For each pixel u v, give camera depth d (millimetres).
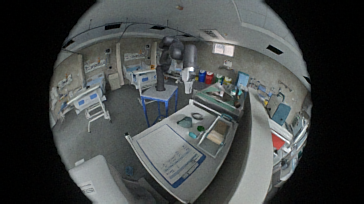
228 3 352
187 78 372
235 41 2125
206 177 248
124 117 1624
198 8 760
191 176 257
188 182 232
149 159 308
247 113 623
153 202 271
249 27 763
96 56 1715
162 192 564
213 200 142
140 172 754
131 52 2960
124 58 2815
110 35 1517
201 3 575
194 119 582
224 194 135
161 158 321
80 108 879
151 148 360
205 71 4036
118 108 1871
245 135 403
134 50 3016
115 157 821
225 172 309
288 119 1330
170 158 326
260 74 2272
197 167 293
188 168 282
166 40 495
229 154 490
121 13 553
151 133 443
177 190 198
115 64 2639
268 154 151
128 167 747
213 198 158
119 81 2817
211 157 337
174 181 232
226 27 1290
